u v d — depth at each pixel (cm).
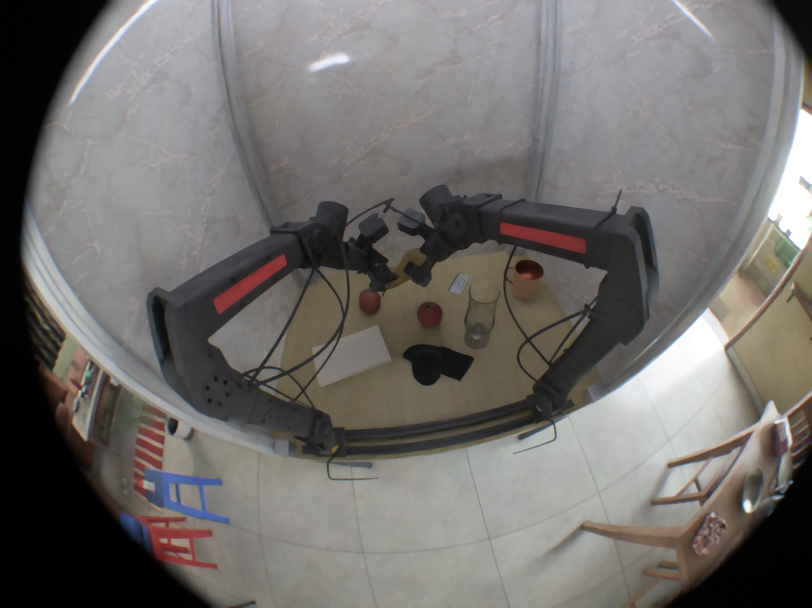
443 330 64.1
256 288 22.4
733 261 15.7
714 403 76.8
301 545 47.3
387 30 38.6
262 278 23.5
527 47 44.7
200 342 13.2
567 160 54.8
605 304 20.3
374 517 68.1
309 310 69.4
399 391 51.1
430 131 57.0
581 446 89.5
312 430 30.4
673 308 29.3
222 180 39.4
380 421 45.3
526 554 48.9
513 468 87.1
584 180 50.2
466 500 76.3
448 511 72.1
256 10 25.6
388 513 70.5
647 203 33.4
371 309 65.7
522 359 56.1
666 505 43.1
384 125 53.8
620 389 109.7
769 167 8.3
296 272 73.7
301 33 34.0
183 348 11.3
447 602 29.5
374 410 47.2
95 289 8.3
